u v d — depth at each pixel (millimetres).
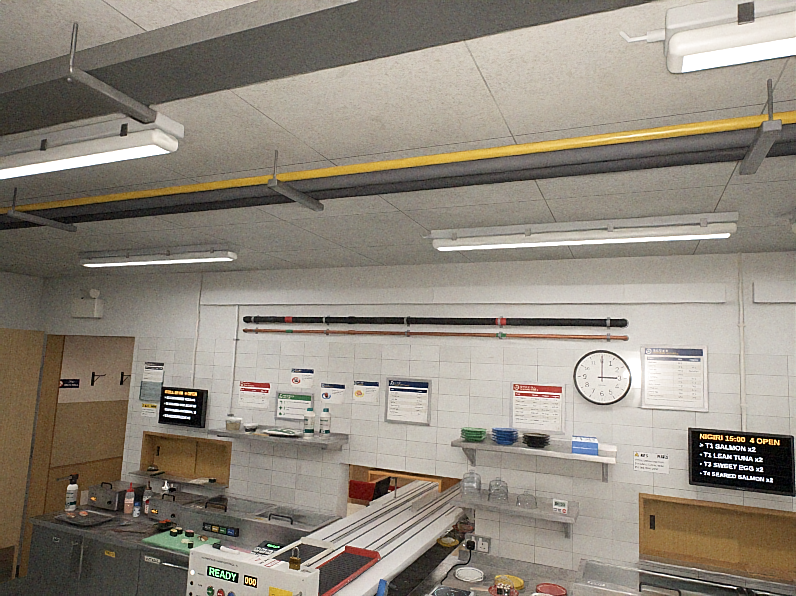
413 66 1185
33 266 4325
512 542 3052
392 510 3481
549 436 2892
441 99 1326
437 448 3294
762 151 1256
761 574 2553
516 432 3019
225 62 1029
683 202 2019
